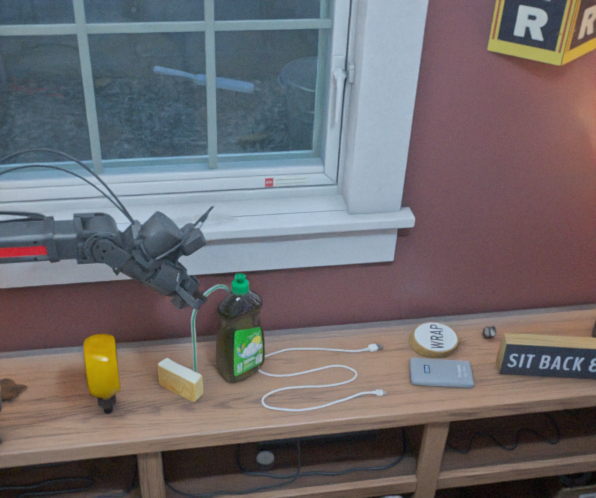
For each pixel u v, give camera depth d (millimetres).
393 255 1672
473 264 1748
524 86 1513
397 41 1397
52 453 1481
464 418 1620
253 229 1544
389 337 1756
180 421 1540
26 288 1589
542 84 1517
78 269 1561
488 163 1601
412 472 1759
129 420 1537
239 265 1620
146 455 1550
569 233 1743
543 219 1708
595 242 1770
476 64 1470
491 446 1827
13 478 1703
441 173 1596
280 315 1740
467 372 1658
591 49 1474
